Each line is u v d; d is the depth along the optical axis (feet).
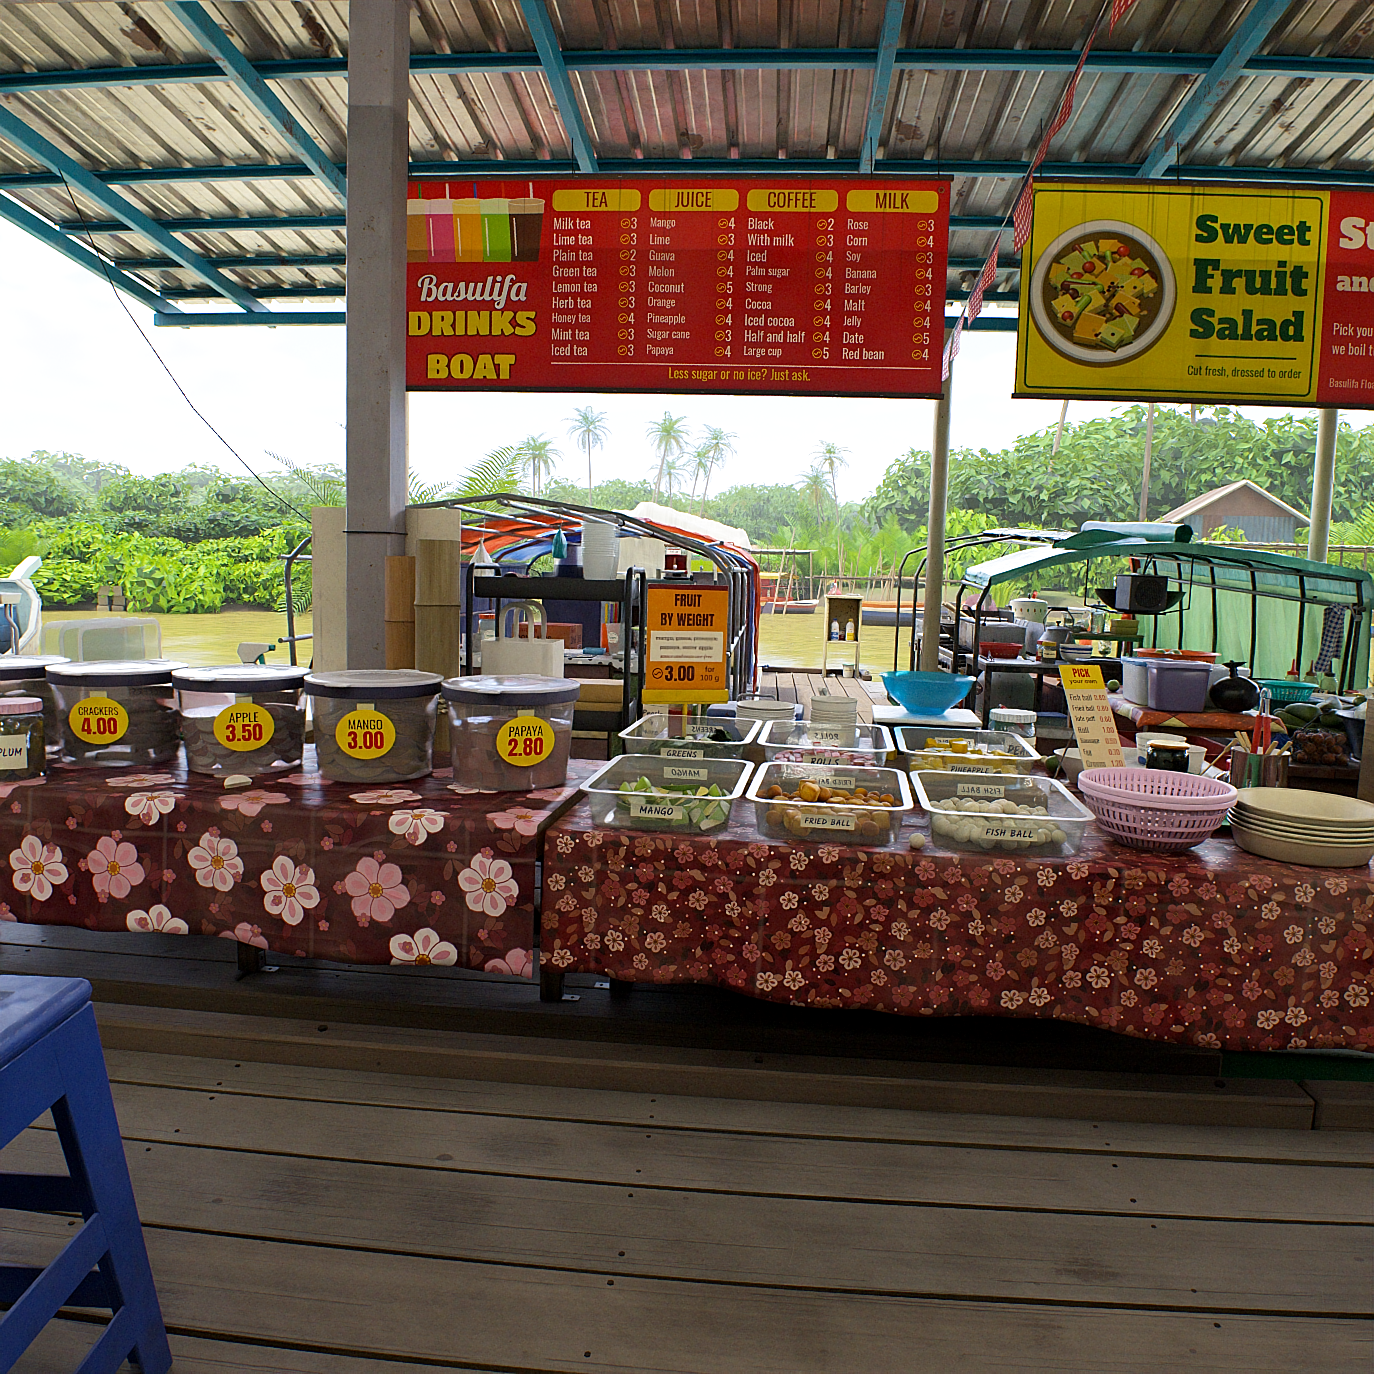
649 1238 4.462
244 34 10.562
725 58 10.717
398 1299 4.016
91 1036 3.282
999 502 159.136
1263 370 11.410
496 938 5.732
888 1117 5.526
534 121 12.347
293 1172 4.850
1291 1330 3.919
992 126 12.008
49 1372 3.524
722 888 5.576
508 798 6.329
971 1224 4.607
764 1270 4.269
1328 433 16.431
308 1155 5.006
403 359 8.721
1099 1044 6.098
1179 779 6.027
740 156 12.829
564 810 6.352
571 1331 3.880
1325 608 14.734
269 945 5.923
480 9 10.221
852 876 5.464
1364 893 5.076
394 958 5.815
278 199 14.367
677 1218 4.611
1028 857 5.431
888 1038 6.166
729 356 11.882
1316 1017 5.128
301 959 7.495
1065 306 11.524
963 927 5.375
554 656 8.961
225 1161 4.911
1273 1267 4.307
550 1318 3.946
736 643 14.744
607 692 8.927
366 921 5.816
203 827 5.962
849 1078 5.659
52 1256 4.142
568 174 11.758
